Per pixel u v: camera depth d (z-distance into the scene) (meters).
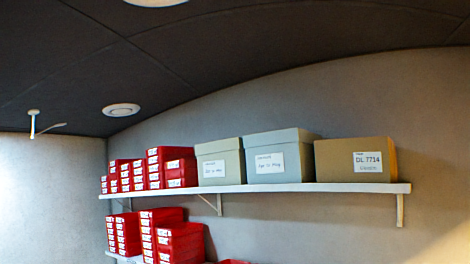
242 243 1.472
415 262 0.803
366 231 0.960
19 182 1.661
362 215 0.965
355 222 0.993
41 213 1.859
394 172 0.727
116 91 1.264
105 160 2.489
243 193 1.413
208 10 0.614
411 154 0.757
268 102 1.195
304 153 0.910
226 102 1.381
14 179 1.619
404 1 0.380
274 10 0.597
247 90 1.266
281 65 1.030
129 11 0.581
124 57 0.889
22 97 1.033
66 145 2.044
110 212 2.582
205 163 1.229
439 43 0.504
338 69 0.894
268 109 1.204
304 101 1.057
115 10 0.562
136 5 0.555
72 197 2.145
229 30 0.741
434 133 0.662
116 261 2.661
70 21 0.562
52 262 1.955
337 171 0.804
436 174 0.692
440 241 0.712
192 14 0.635
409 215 0.806
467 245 0.619
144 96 1.411
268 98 1.189
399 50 0.661
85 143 2.239
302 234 1.196
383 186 0.666
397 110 0.757
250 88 1.250
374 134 0.859
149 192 1.560
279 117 1.171
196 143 1.603
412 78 0.666
